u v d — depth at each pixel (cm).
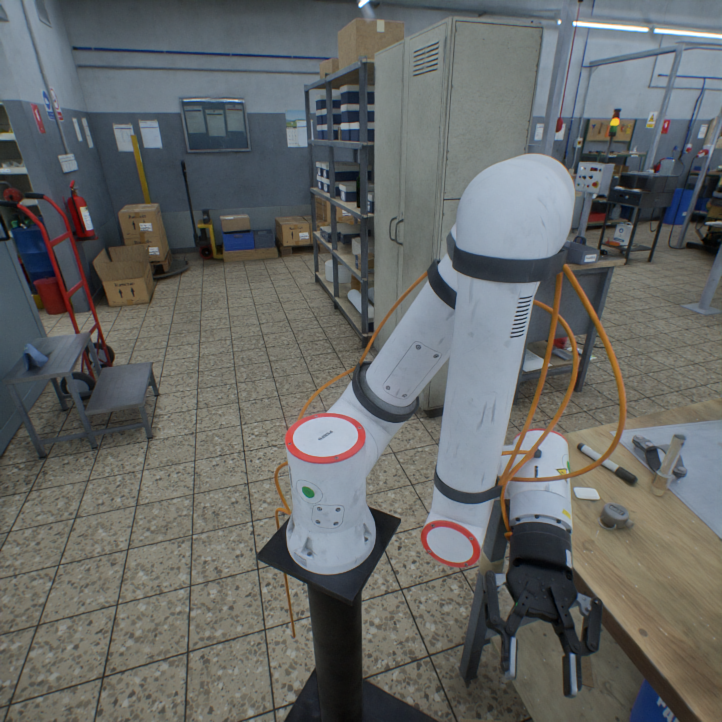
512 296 40.6
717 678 56.7
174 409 267.3
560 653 120.7
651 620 63.6
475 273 40.7
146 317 400.7
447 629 147.8
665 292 459.7
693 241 678.9
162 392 284.8
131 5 480.9
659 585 68.5
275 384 293.4
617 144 740.5
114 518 191.4
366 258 307.9
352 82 351.9
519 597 50.5
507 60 178.9
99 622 150.3
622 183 560.4
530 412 50.7
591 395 279.3
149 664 138.3
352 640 82.1
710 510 81.9
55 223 373.7
